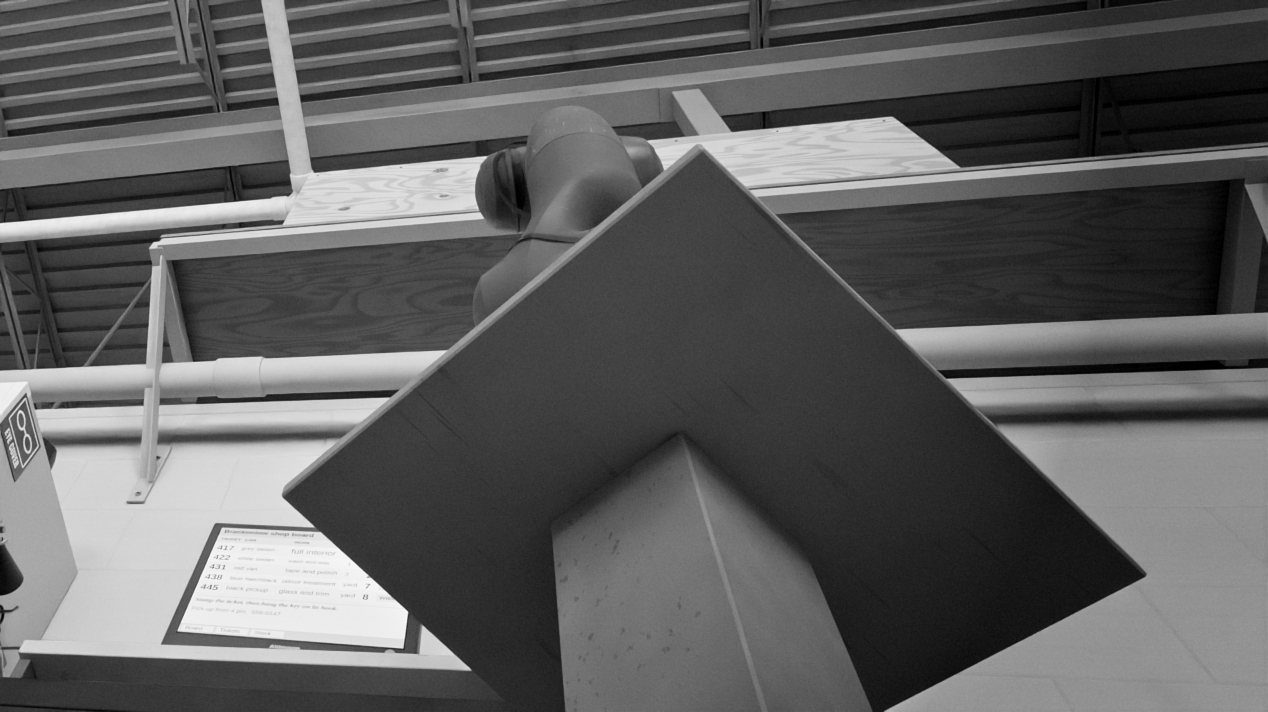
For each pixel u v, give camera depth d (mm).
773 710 401
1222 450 1892
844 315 536
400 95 5868
